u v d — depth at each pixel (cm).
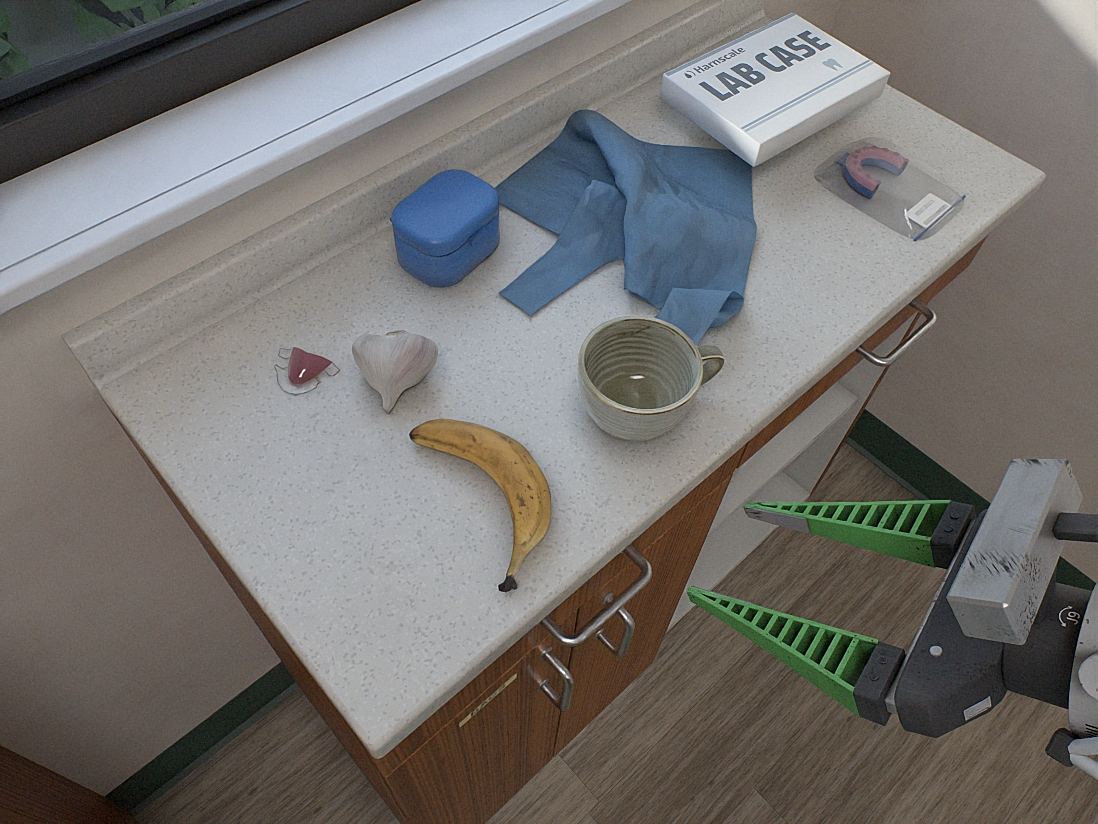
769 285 82.0
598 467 69.9
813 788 138.1
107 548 90.3
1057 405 135.2
